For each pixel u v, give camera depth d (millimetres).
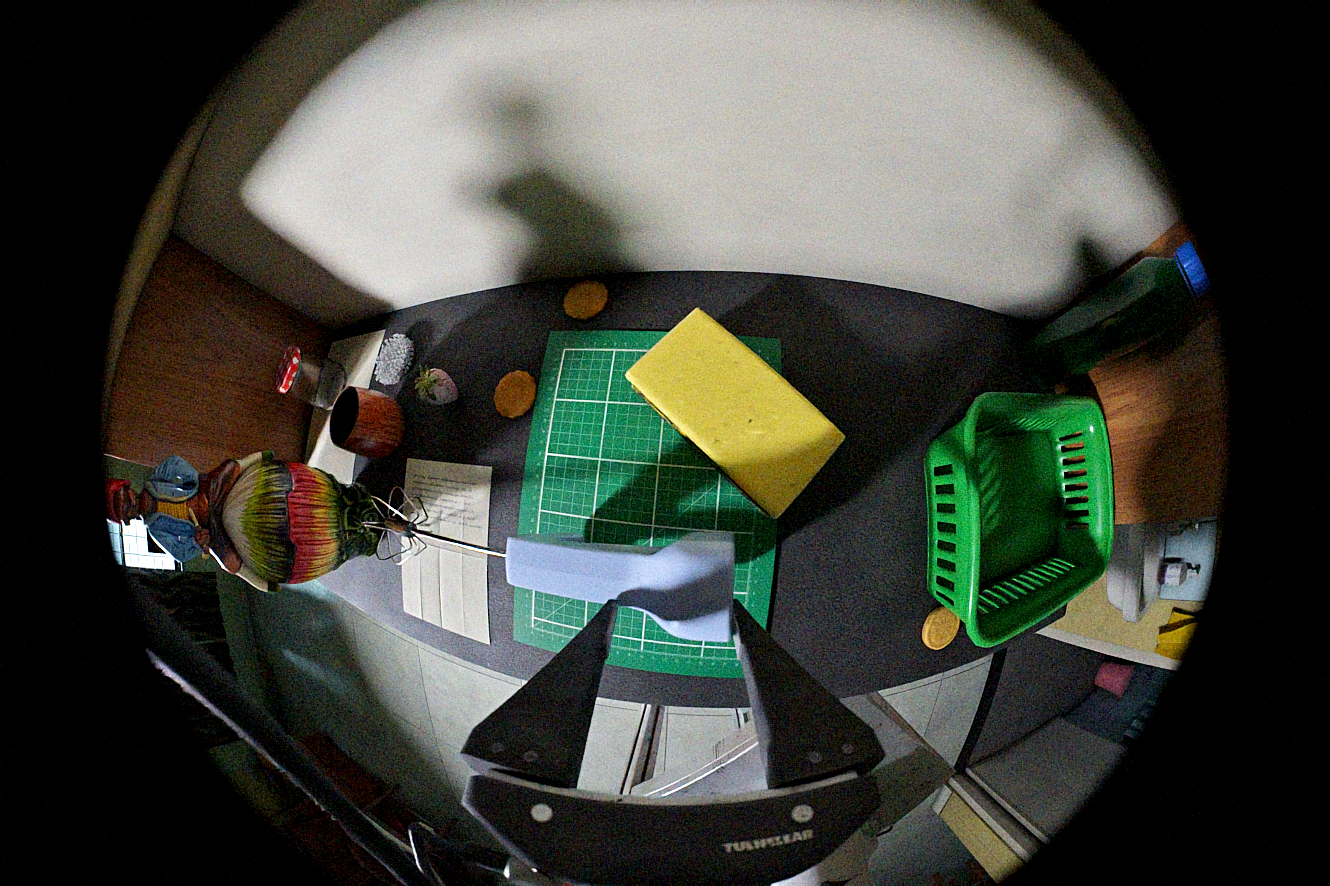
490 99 114
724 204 215
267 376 241
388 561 265
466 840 667
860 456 249
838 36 71
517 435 281
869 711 241
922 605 212
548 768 58
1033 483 213
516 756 60
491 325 311
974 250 191
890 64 76
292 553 150
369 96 76
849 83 98
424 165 149
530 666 233
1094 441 153
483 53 82
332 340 354
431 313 328
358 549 244
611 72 110
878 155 141
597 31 83
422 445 290
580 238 257
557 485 264
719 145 162
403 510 275
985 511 218
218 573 865
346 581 264
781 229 234
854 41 70
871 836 134
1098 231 82
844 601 224
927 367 259
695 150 167
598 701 938
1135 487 96
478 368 301
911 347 265
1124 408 117
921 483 237
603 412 275
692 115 140
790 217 219
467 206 201
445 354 311
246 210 88
